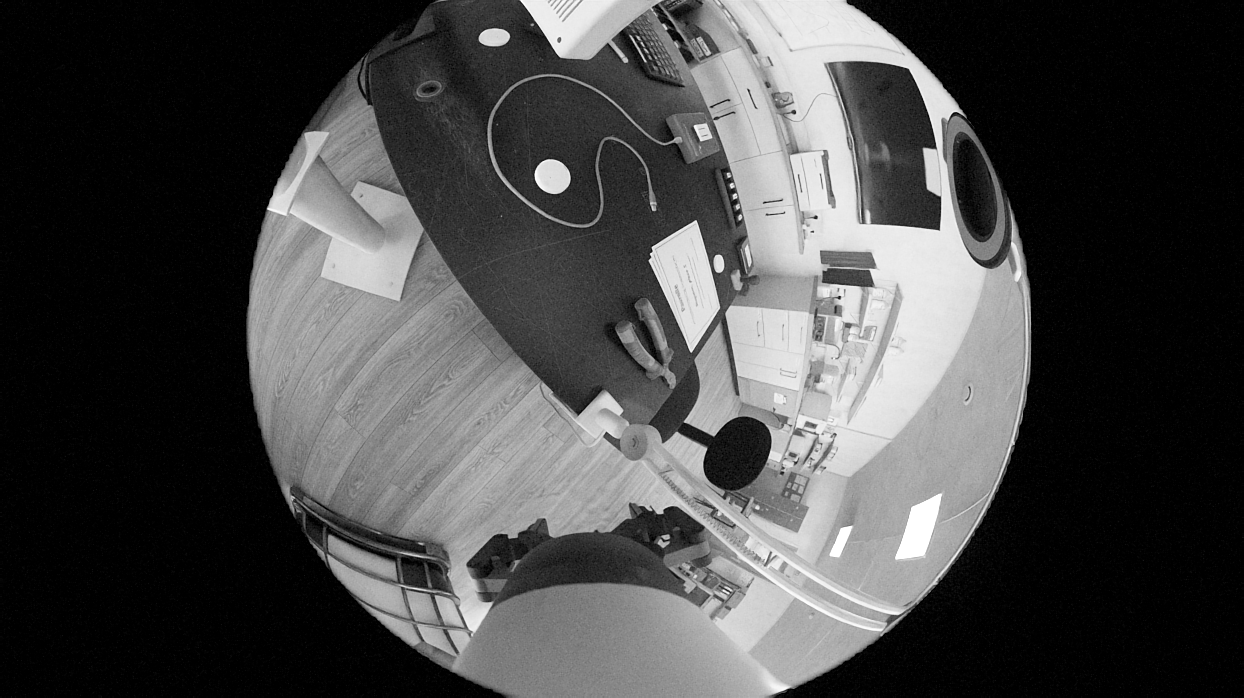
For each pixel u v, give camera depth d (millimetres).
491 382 789
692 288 396
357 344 393
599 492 1301
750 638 1209
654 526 124
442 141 108
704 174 388
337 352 327
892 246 978
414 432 555
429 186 115
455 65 72
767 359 1969
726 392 2576
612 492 1394
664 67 238
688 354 421
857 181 875
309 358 221
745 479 681
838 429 2547
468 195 142
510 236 179
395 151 79
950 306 718
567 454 1092
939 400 923
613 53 185
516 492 882
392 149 76
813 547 2323
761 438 793
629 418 330
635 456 207
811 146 980
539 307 212
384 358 476
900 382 1436
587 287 249
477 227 156
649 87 250
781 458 3332
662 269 331
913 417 1393
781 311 1536
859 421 2155
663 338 321
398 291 490
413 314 548
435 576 347
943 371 935
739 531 3372
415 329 558
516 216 179
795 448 3040
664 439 908
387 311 474
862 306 1426
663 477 174
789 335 1619
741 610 1876
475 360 735
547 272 212
